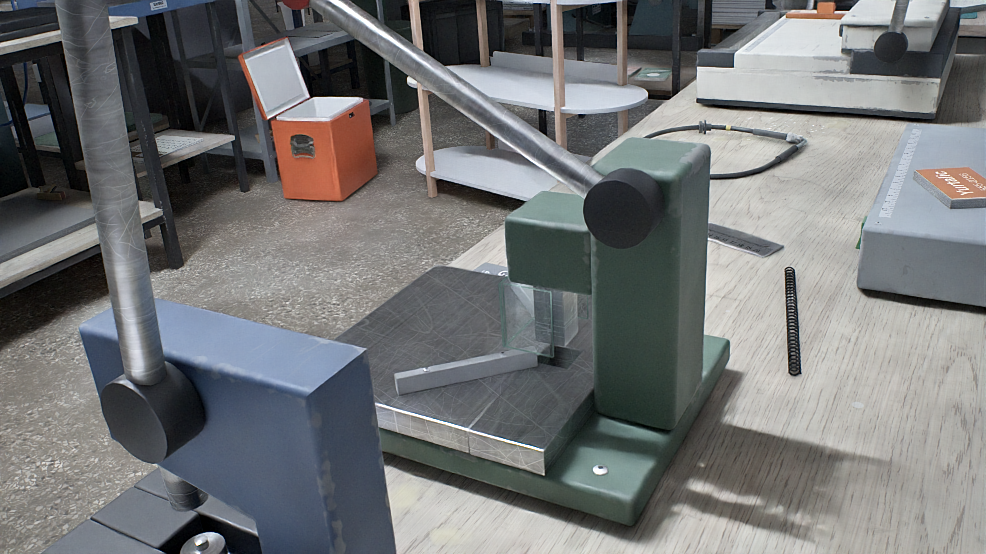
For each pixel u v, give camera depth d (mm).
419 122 4859
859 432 630
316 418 380
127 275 371
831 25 1541
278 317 2810
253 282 3070
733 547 535
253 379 389
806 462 603
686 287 565
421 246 3259
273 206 3772
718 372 683
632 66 4410
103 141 343
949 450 603
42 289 3141
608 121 4617
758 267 888
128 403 400
